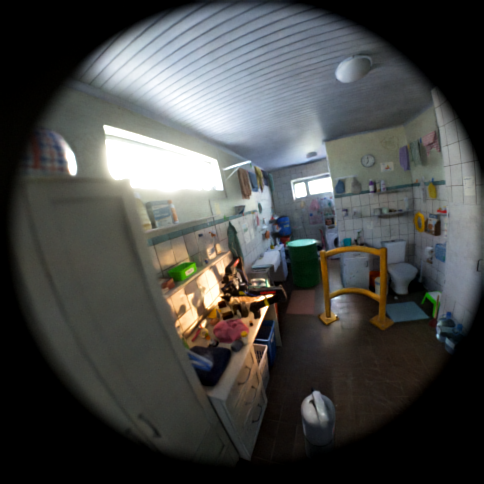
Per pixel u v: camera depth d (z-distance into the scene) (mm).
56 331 321
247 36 701
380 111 1755
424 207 2165
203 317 1496
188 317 1349
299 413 1198
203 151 1880
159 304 635
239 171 2408
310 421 740
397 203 2545
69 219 396
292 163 4271
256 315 1372
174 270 1244
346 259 2741
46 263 330
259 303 1357
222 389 803
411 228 2541
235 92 1177
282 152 3111
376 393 1172
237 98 1259
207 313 1558
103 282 464
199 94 1114
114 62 655
